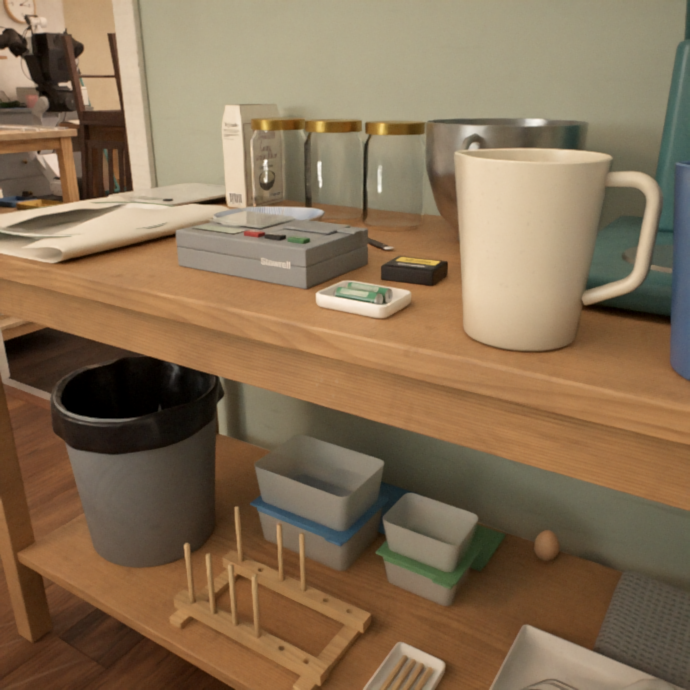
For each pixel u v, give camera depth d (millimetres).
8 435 1104
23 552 1161
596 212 511
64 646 1223
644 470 518
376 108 1152
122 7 1367
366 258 808
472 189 523
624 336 579
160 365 1238
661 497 517
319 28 1163
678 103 765
